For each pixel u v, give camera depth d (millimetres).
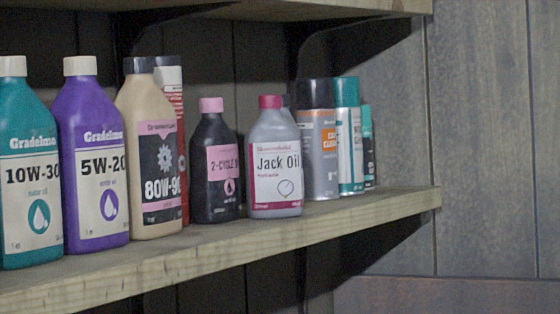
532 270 2107
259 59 2031
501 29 2104
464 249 2166
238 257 1502
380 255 2247
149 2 1533
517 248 2118
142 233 1490
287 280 2102
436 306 2159
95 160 1394
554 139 2072
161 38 1785
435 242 2207
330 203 1880
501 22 2103
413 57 2188
